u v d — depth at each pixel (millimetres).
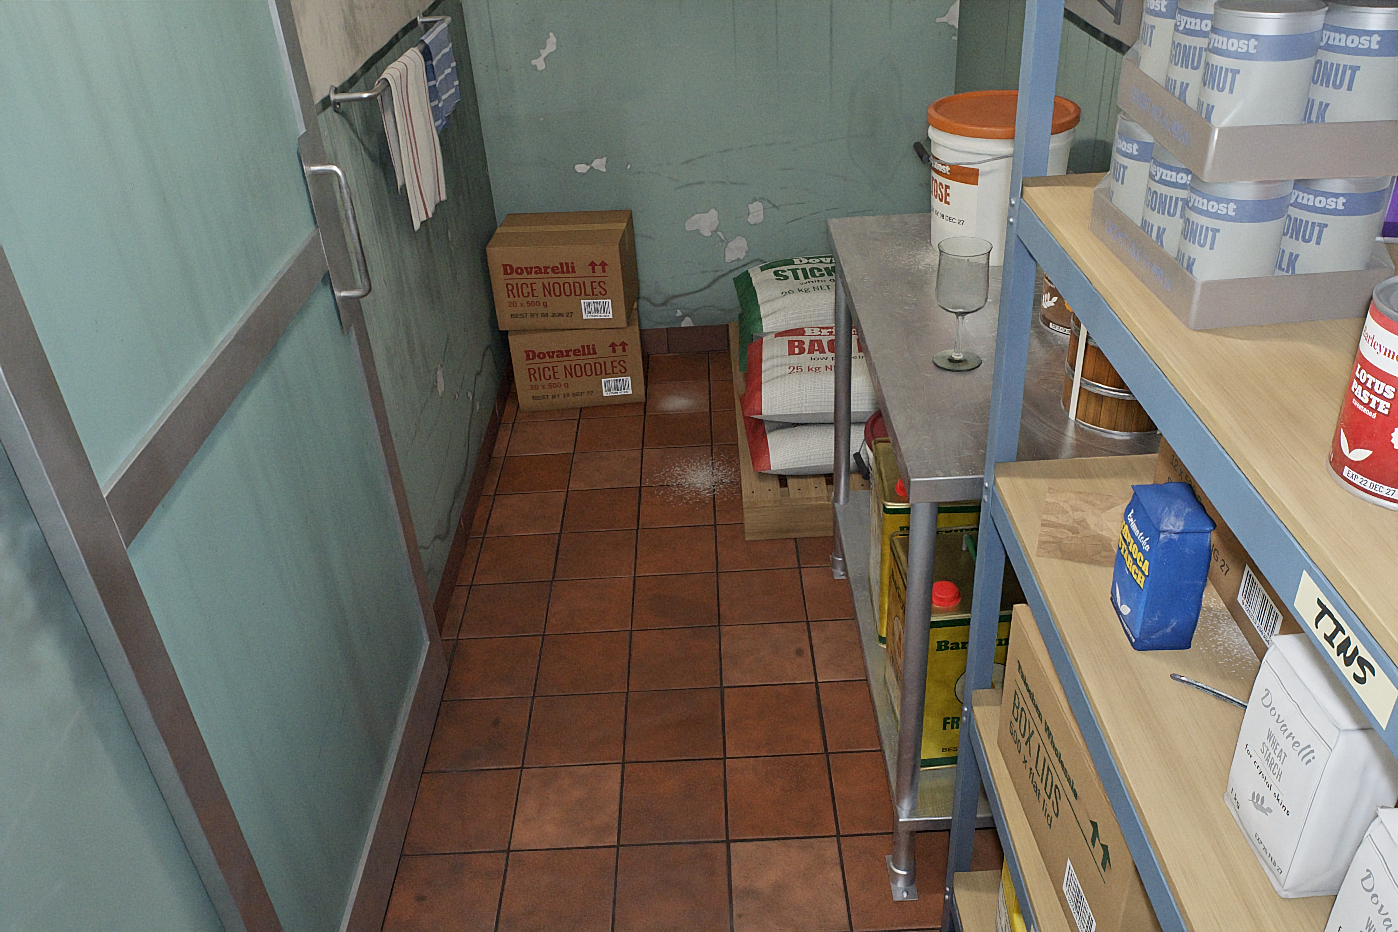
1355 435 642
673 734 2299
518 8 3222
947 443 1532
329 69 2035
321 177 1840
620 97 3360
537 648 2557
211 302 1435
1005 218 1998
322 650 1759
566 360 3437
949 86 3351
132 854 1231
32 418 1027
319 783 1713
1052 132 1913
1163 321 865
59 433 1069
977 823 1835
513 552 2883
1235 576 1090
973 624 1493
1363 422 634
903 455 1513
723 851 2042
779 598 2658
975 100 2090
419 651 2305
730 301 3718
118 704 1222
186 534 1335
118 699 1198
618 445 3316
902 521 2030
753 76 3331
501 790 2199
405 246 2483
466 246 3105
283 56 1718
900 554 1889
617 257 3256
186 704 1288
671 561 2809
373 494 2060
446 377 2795
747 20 3246
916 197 3533
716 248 3618
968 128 1926
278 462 1626
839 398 2476
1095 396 1515
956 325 1849
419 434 2515
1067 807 1215
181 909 1332
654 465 3207
